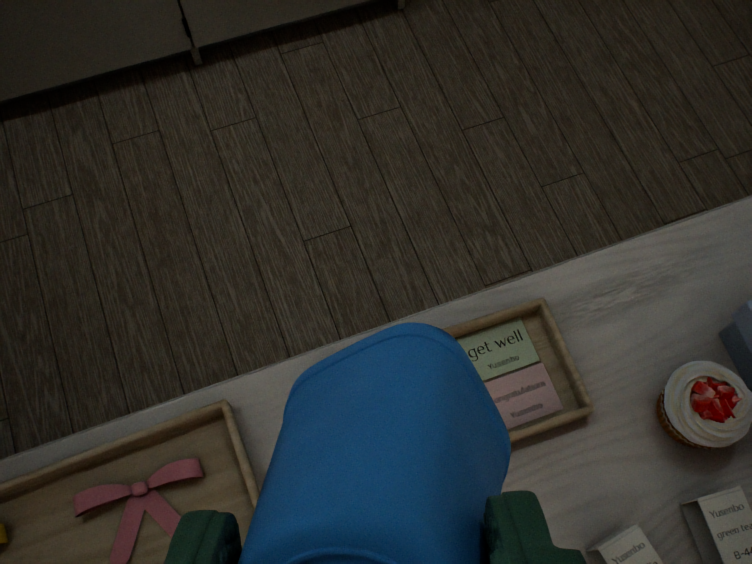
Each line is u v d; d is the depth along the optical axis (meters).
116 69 1.602
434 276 1.523
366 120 1.665
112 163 1.602
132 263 1.513
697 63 1.758
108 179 1.586
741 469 0.572
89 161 1.602
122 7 1.464
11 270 1.498
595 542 0.547
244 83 1.694
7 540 0.522
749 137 1.681
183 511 0.542
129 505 0.540
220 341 1.454
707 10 1.822
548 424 0.560
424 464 0.163
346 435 0.171
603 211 1.595
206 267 1.514
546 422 0.561
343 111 1.673
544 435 0.577
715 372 0.556
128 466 0.553
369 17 1.780
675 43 1.779
